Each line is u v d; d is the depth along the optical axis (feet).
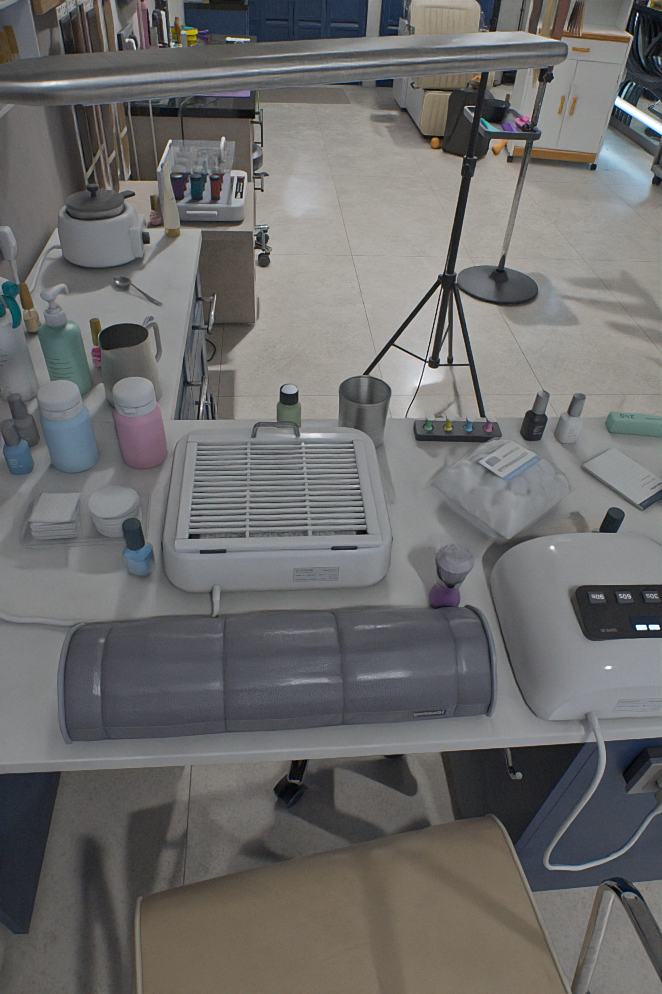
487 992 2.374
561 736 2.124
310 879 2.615
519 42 1.472
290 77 1.237
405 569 2.594
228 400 7.587
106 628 2.098
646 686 2.015
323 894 2.573
